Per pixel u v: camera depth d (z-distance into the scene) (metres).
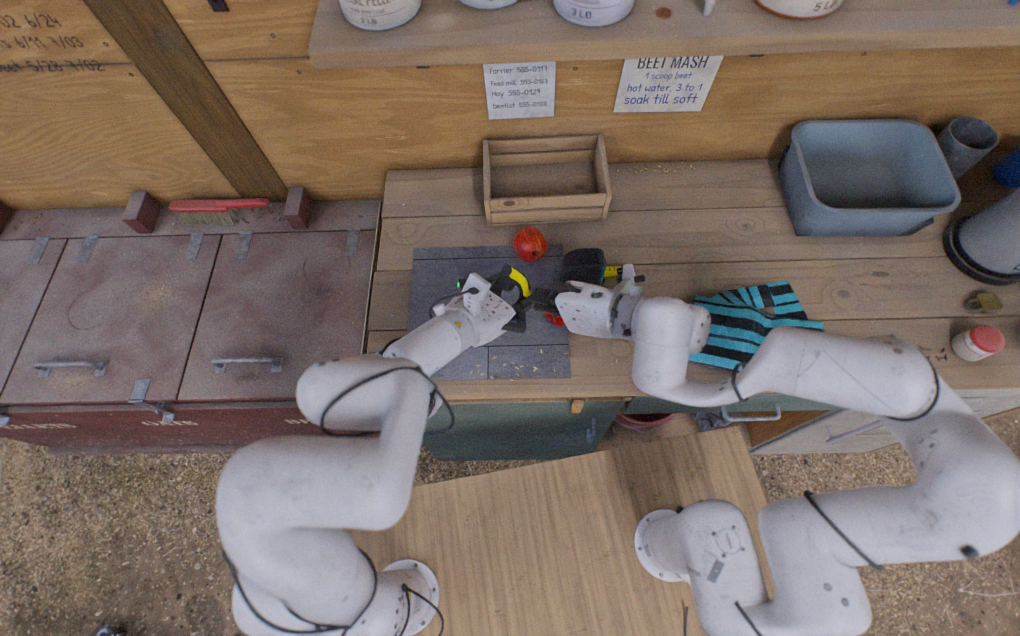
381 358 0.560
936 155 1.097
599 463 0.999
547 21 0.748
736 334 1.031
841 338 0.573
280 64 1.012
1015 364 1.019
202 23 0.932
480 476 0.996
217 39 0.962
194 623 1.664
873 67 1.034
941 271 1.114
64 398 1.177
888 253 1.138
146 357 1.215
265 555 0.448
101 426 1.488
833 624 0.553
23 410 1.271
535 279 1.135
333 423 0.541
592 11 0.714
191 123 1.147
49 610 1.693
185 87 1.059
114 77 1.035
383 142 1.207
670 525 0.772
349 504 0.442
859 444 1.639
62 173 1.292
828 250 1.146
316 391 0.531
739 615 0.611
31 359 1.222
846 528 0.568
